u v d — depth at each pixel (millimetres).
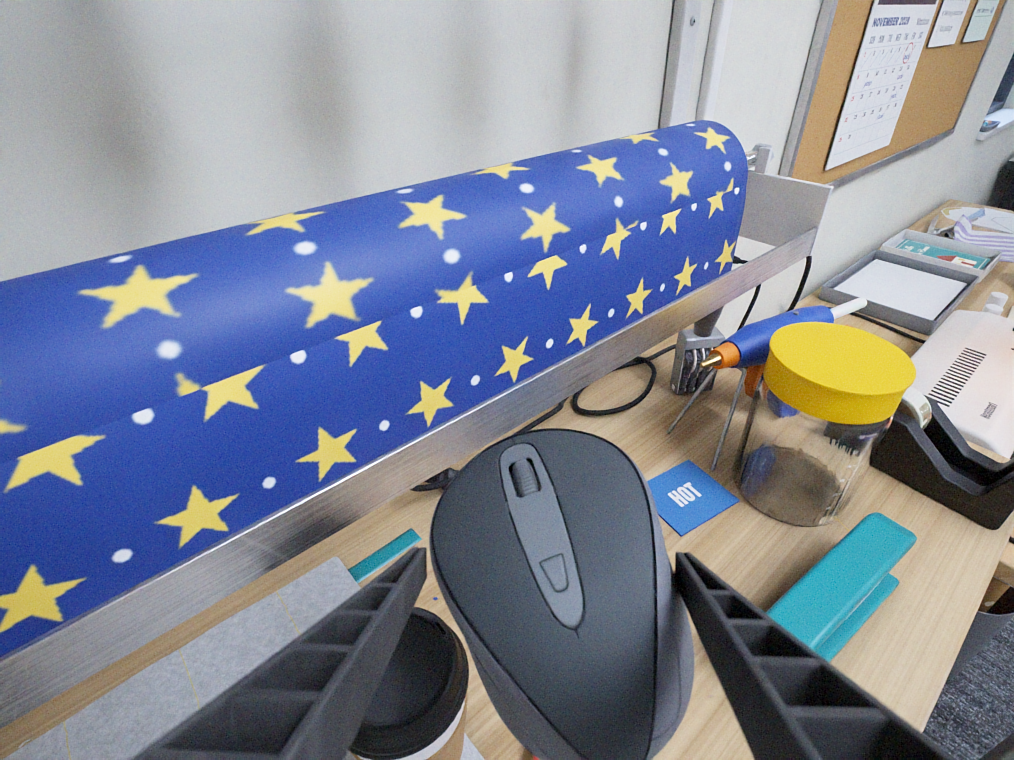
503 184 303
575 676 120
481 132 413
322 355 241
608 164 347
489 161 430
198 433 216
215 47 280
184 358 205
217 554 205
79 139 260
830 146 839
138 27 257
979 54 1169
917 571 397
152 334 199
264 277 223
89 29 246
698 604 125
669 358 641
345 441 268
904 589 385
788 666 94
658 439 522
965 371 695
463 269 278
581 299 349
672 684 130
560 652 121
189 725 78
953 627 360
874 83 834
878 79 838
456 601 134
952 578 391
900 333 943
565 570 133
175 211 301
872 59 792
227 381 217
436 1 347
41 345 181
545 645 122
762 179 503
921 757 74
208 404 215
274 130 317
